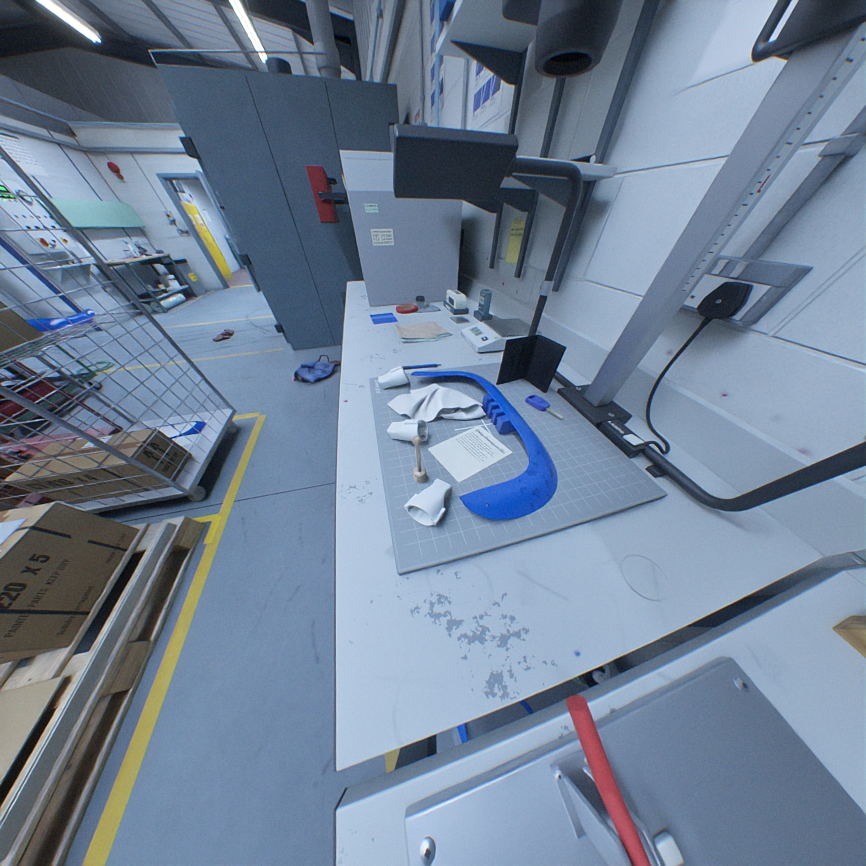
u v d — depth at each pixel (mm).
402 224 917
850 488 271
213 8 3737
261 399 2014
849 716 194
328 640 856
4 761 540
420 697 210
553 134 597
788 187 287
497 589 278
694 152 361
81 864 510
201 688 747
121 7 3930
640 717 190
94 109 5246
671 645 580
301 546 1116
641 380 500
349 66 3839
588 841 147
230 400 2005
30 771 511
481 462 401
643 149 424
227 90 1344
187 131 1495
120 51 4714
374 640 241
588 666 225
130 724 680
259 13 3254
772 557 298
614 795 124
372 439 466
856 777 170
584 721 138
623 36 406
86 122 3328
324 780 618
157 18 4094
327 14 1358
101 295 3459
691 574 286
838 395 287
